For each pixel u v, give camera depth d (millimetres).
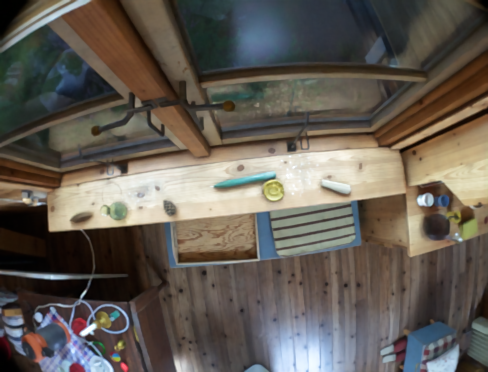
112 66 266
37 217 1718
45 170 720
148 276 1690
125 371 918
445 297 1667
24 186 649
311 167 825
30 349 647
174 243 1207
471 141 500
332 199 817
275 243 1231
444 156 630
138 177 823
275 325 1665
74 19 164
